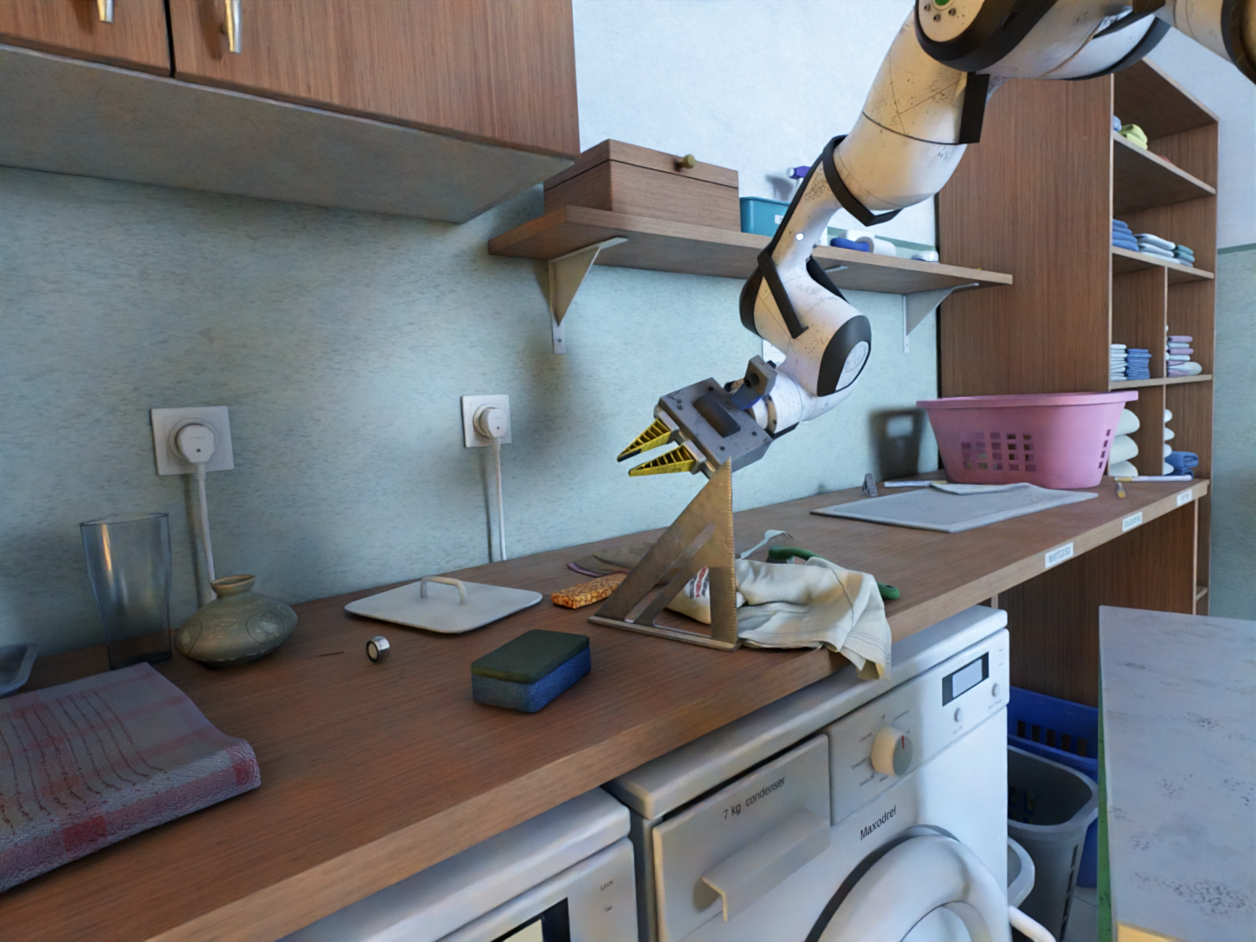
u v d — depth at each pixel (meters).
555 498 1.165
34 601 0.752
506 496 1.107
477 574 0.994
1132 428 1.834
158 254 0.810
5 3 0.487
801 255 0.858
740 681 0.577
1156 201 2.206
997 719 0.865
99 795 0.400
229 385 0.860
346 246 0.941
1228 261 2.175
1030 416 1.454
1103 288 1.606
